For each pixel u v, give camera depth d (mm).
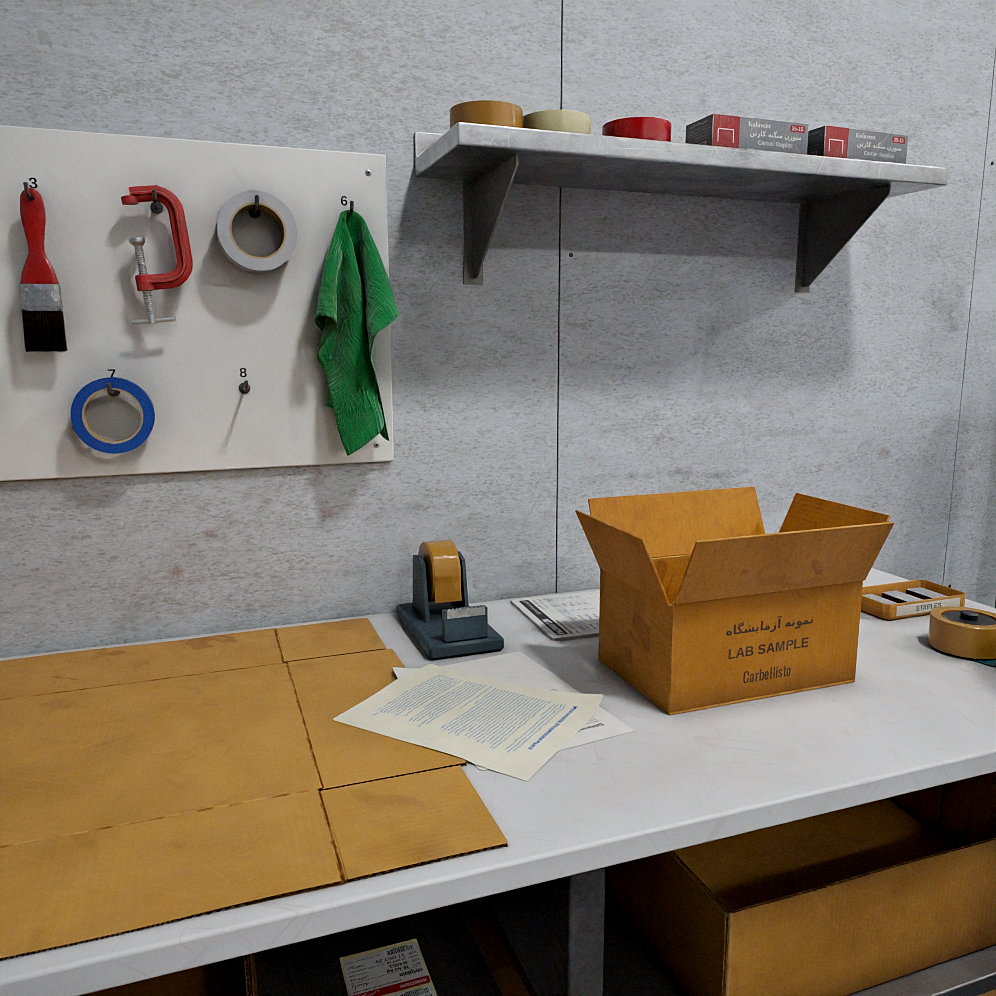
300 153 1268
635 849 792
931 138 1693
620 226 1487
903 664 1203
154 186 1175
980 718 1029
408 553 1453
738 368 1626
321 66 1269
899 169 1386
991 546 1957
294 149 1265
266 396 1312
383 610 1455
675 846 808
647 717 1034
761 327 1628
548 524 1539
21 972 616
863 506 1798
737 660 1062
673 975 1038
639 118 1272
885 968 1024
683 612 1019
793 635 1087
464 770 907
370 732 988
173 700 1079
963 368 1830
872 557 1084
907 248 1720
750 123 1330
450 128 1230
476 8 1335
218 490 1323
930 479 1852
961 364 1826
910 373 1780
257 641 1292
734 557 992
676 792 861
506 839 773
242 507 1341
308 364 1326
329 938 1110
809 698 1089
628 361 1539
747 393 1643
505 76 1370
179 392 1267
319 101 1277
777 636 1078
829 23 1565
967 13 1671
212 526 1329
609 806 835
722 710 1054
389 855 750
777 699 1086
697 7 1467
